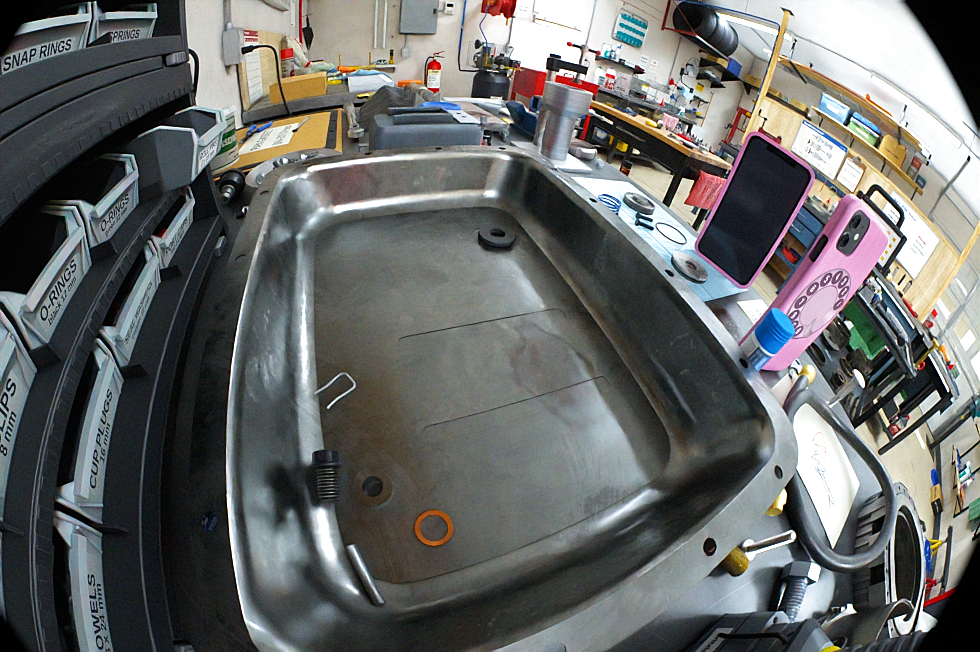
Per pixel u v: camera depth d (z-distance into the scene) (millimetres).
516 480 172
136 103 100
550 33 2559
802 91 2367
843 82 1313
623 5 2295
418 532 146
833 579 102
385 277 269
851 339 1345
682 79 3241
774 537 117
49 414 53
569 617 81
